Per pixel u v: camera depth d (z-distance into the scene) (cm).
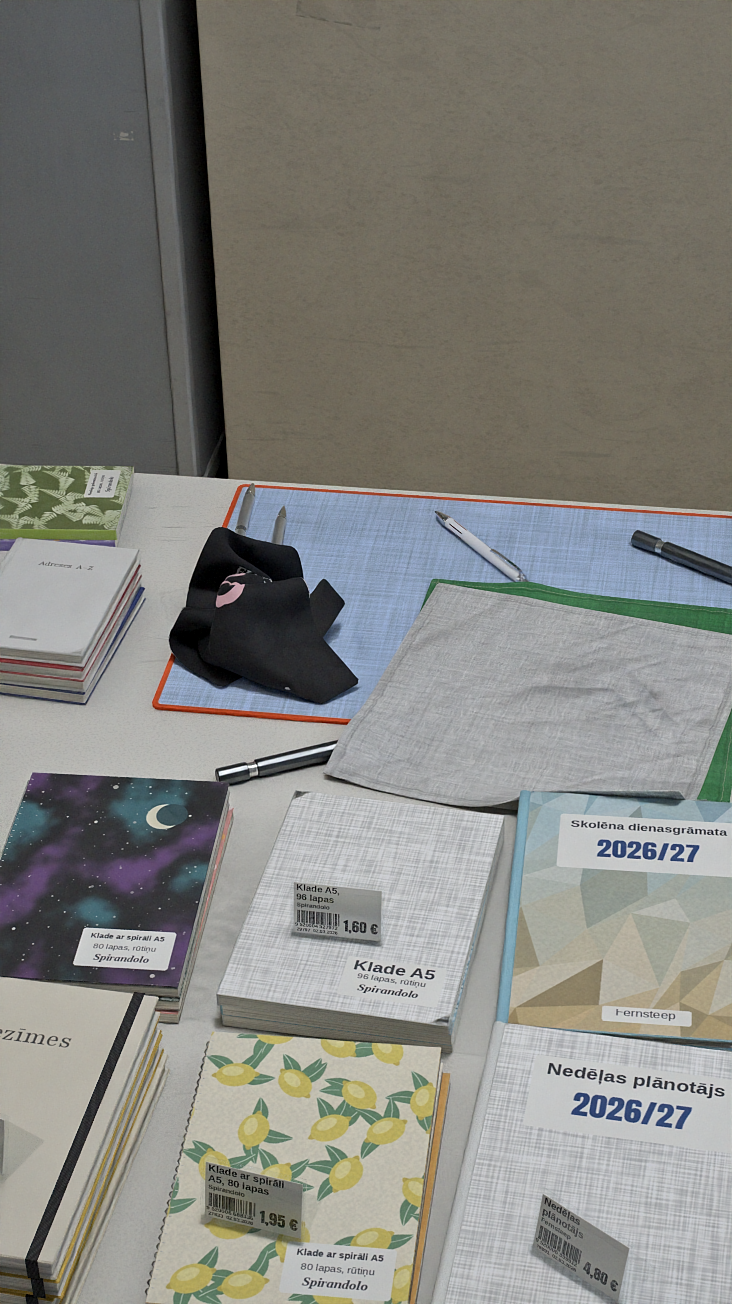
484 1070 137.9
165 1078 143.6
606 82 258.0
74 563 183.8
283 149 269.0
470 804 164.5
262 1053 141.3
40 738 172.9
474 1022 147.2
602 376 279.5
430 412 286.3
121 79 268.1
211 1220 130.6
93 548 185.5
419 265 274.9
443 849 156.7
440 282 275.7
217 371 308.6
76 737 172.9
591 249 270.1
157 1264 128.1
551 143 263.2
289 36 260.9
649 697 174.2
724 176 262.2
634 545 191.8
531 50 257.3
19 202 279.5
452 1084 142.8
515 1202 129.3
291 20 259.7
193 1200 131.9
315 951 148.6
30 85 270.4
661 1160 131.6
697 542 192.4
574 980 146.3
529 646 180.0
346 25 259.0
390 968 147.2
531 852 156.7
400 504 198.4
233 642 174.5
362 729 170.4
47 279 285.1
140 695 177.0
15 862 156.6
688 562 188.5
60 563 183.8
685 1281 124.5
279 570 184.3
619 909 151.7
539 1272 125.3
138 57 266.2
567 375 280.2
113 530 193.0
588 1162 131.6
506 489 291.0
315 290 279.1
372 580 188.8
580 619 182.9
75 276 284.2
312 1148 134.9
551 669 177.5
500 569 189.0
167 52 265.9
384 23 258.2
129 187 276.0
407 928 150.2
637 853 156.3
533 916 151.4
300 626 177.3
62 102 271.0
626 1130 133.6
